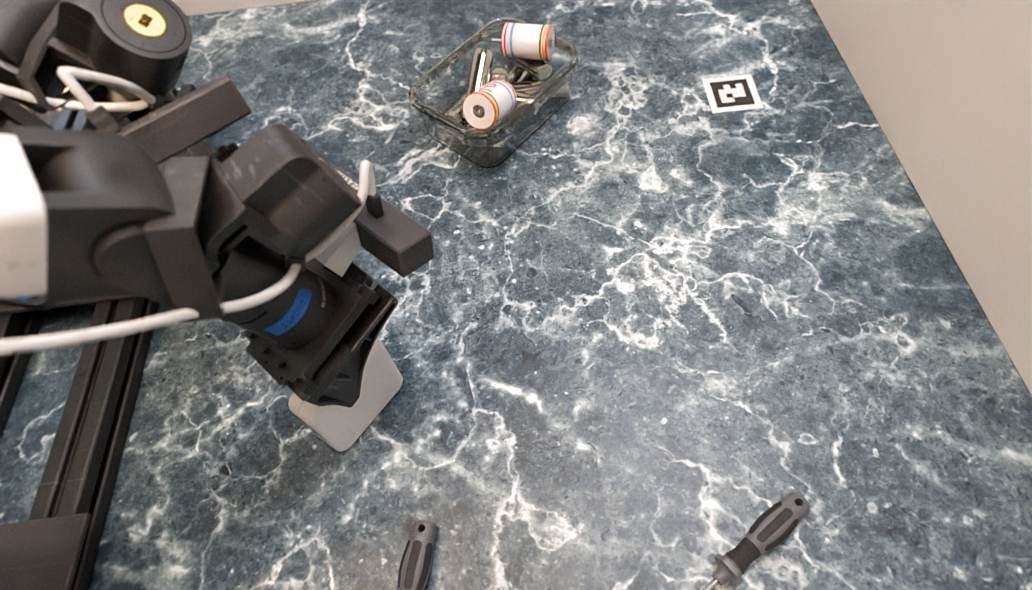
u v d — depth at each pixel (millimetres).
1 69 436
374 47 900
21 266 287
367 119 823
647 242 692
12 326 647
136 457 599
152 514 570
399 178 765
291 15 954
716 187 726
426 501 561
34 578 503
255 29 941
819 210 699
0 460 607
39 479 594
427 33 909
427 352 639
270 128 369
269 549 547
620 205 721
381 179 766
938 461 550
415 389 618
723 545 526
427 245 444
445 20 922
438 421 599
